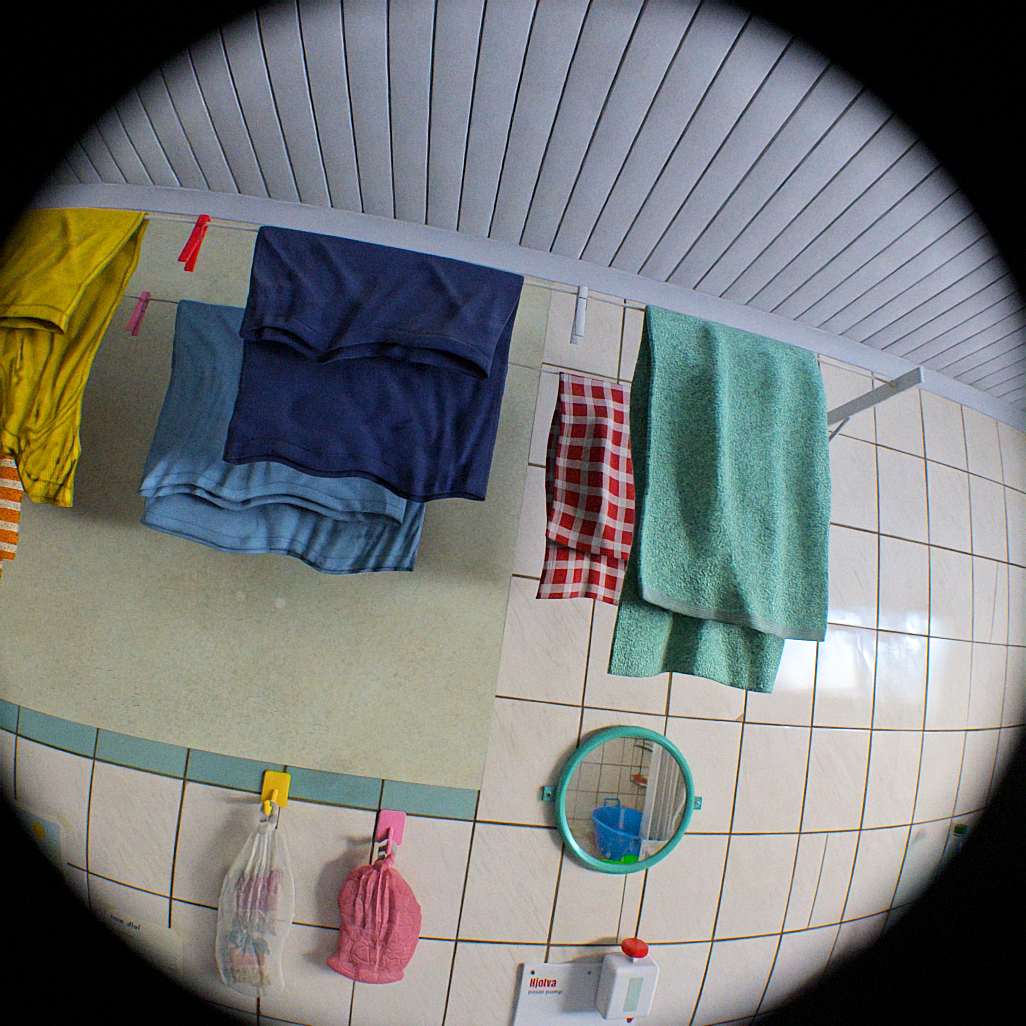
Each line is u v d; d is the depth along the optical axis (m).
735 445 0.539
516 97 0.638
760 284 0.921
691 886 0.803
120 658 0.734
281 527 0.656
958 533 1.029
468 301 0.519
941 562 1.006
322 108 0.676
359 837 0.743
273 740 0.750
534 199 0.815
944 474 1.050
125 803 0.694
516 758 0.801
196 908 0.681
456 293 0.525
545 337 0.947
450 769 0.783
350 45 0.571
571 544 0.695
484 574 0.848
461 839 0.765
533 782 0.798
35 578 0.731
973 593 1.008
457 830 0.767
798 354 0.584
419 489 0.503
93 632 0.734
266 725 0.753
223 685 0.753
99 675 0.724
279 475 0.644
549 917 0.761
